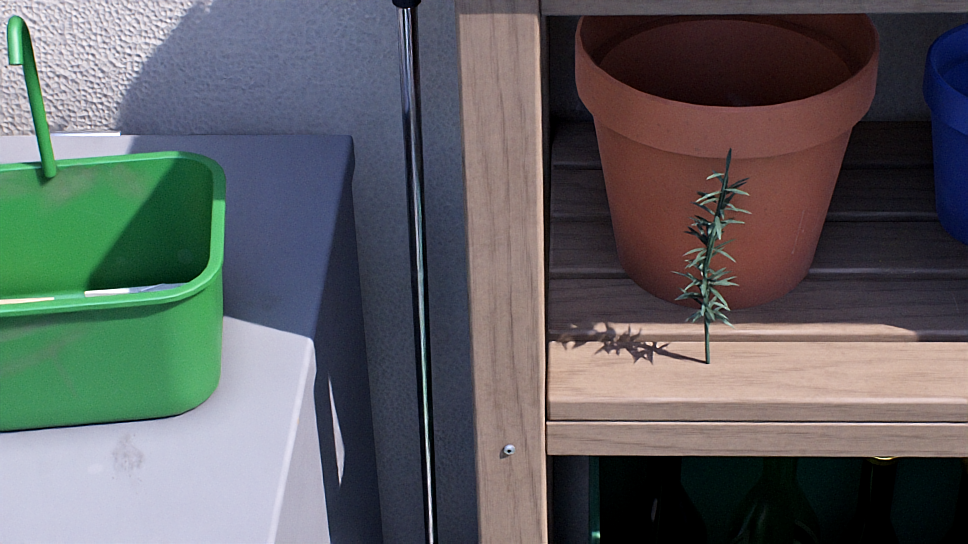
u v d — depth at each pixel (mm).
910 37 1260
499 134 918
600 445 1052
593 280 1126
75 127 1333
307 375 1030
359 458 1309
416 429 1498
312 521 1075
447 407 1482
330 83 1302
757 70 1141
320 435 1109
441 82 1297
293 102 1313
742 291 1084
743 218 1040
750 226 1045
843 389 1032
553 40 1273
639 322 1089
